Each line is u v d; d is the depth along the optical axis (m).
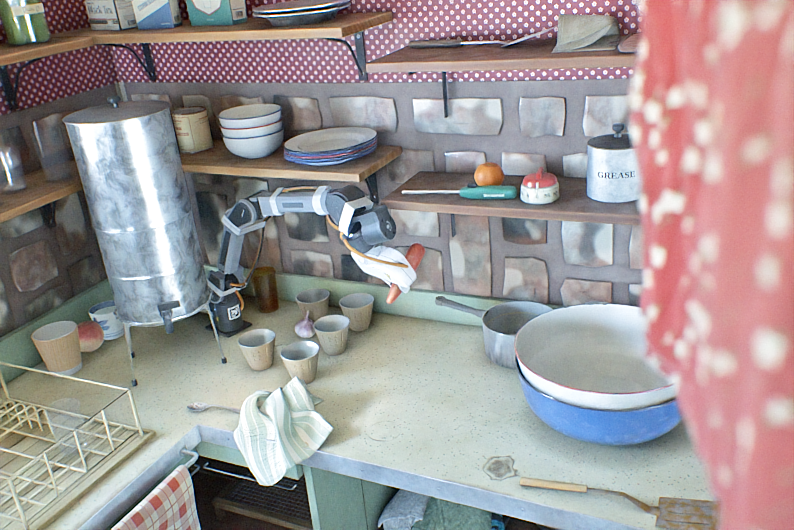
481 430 1.560
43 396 1.854
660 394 1.360
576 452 1.472
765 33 0.275
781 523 0.308
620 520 1.303
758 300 0.297
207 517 2.067
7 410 1.630
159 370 1.911
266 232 2.155
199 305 1.836
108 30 1.917
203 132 1.966
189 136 1.955
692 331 0.470
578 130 1.666
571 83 1.633
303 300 2.063
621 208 1.498
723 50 0.337
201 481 2.206
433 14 1.706
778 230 0.275
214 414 1.708
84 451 1.626
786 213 0.270
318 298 2.076
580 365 1.649
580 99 1.638
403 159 1.873
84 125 1.606
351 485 1.796
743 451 0.327
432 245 1.942
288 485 2.151
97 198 1.681
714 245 0.313
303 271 2.160
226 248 1.930
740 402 0.330
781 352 0.290
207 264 2.298
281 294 2.205
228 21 1.773
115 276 1.761
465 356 1.828
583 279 1.798
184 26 1.848
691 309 0.466
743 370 0.321
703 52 0.382
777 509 0.306
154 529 1.502
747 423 0.320
